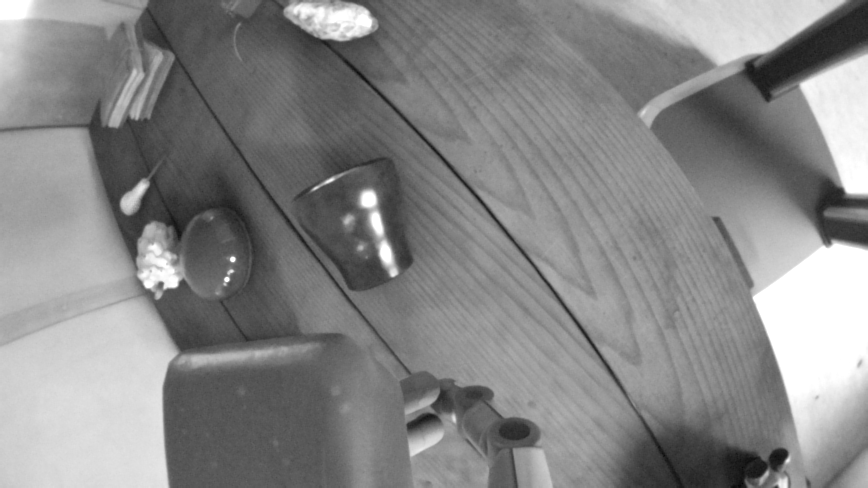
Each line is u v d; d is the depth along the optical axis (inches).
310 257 13.35
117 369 15.11
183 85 12.84
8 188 9.82
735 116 18.25
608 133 9.42
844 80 15.87
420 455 14.55
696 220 9.34
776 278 20.62
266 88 11.83
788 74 12.38
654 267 10.18
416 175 11.43
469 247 11.66
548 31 8.82
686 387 10.83
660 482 12.03
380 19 9.97
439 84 10.31
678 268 9.94
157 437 15.33
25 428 8.05
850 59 5.69
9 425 7.13
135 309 18.14
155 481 13.71
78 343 13.28
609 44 27.14
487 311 12.09
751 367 9.87
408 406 5.90
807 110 15.08
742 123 18.21
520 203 10.83
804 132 15.97
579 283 11.02
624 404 11.65
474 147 10.69
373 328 13.64
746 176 19.44
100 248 17.17
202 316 16.15
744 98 17.41
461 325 12.48
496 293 11.85
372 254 10.01
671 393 11.05
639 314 10.72
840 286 24.93
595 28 26.91
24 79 10.01
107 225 18.36
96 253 16.72
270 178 12.90
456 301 12.29
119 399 14.35
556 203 10.53
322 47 10.78
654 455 11.82
